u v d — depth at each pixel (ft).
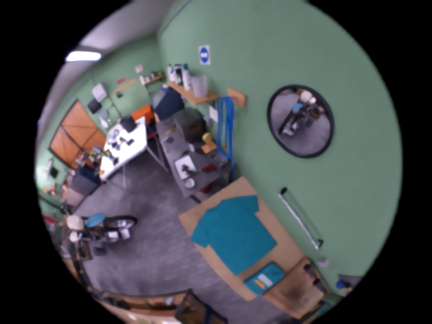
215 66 1.632
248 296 1.326
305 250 1.774
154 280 2.810
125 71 3.380
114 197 5.494
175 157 3.750
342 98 0.375
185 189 3.143
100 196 5.328
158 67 4.814
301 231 1.799
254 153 2.314
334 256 0.689
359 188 0.433
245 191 3.212
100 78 2.212
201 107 3.491
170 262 3.752
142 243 4.133
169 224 4.964
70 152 2.777
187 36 1.373
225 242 2.436
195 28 1.007
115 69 2.675
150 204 5.497
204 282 3.192
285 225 2.425
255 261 2.056
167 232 4.710
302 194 1.490
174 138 4.249
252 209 2.901
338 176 0.747
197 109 3.941
